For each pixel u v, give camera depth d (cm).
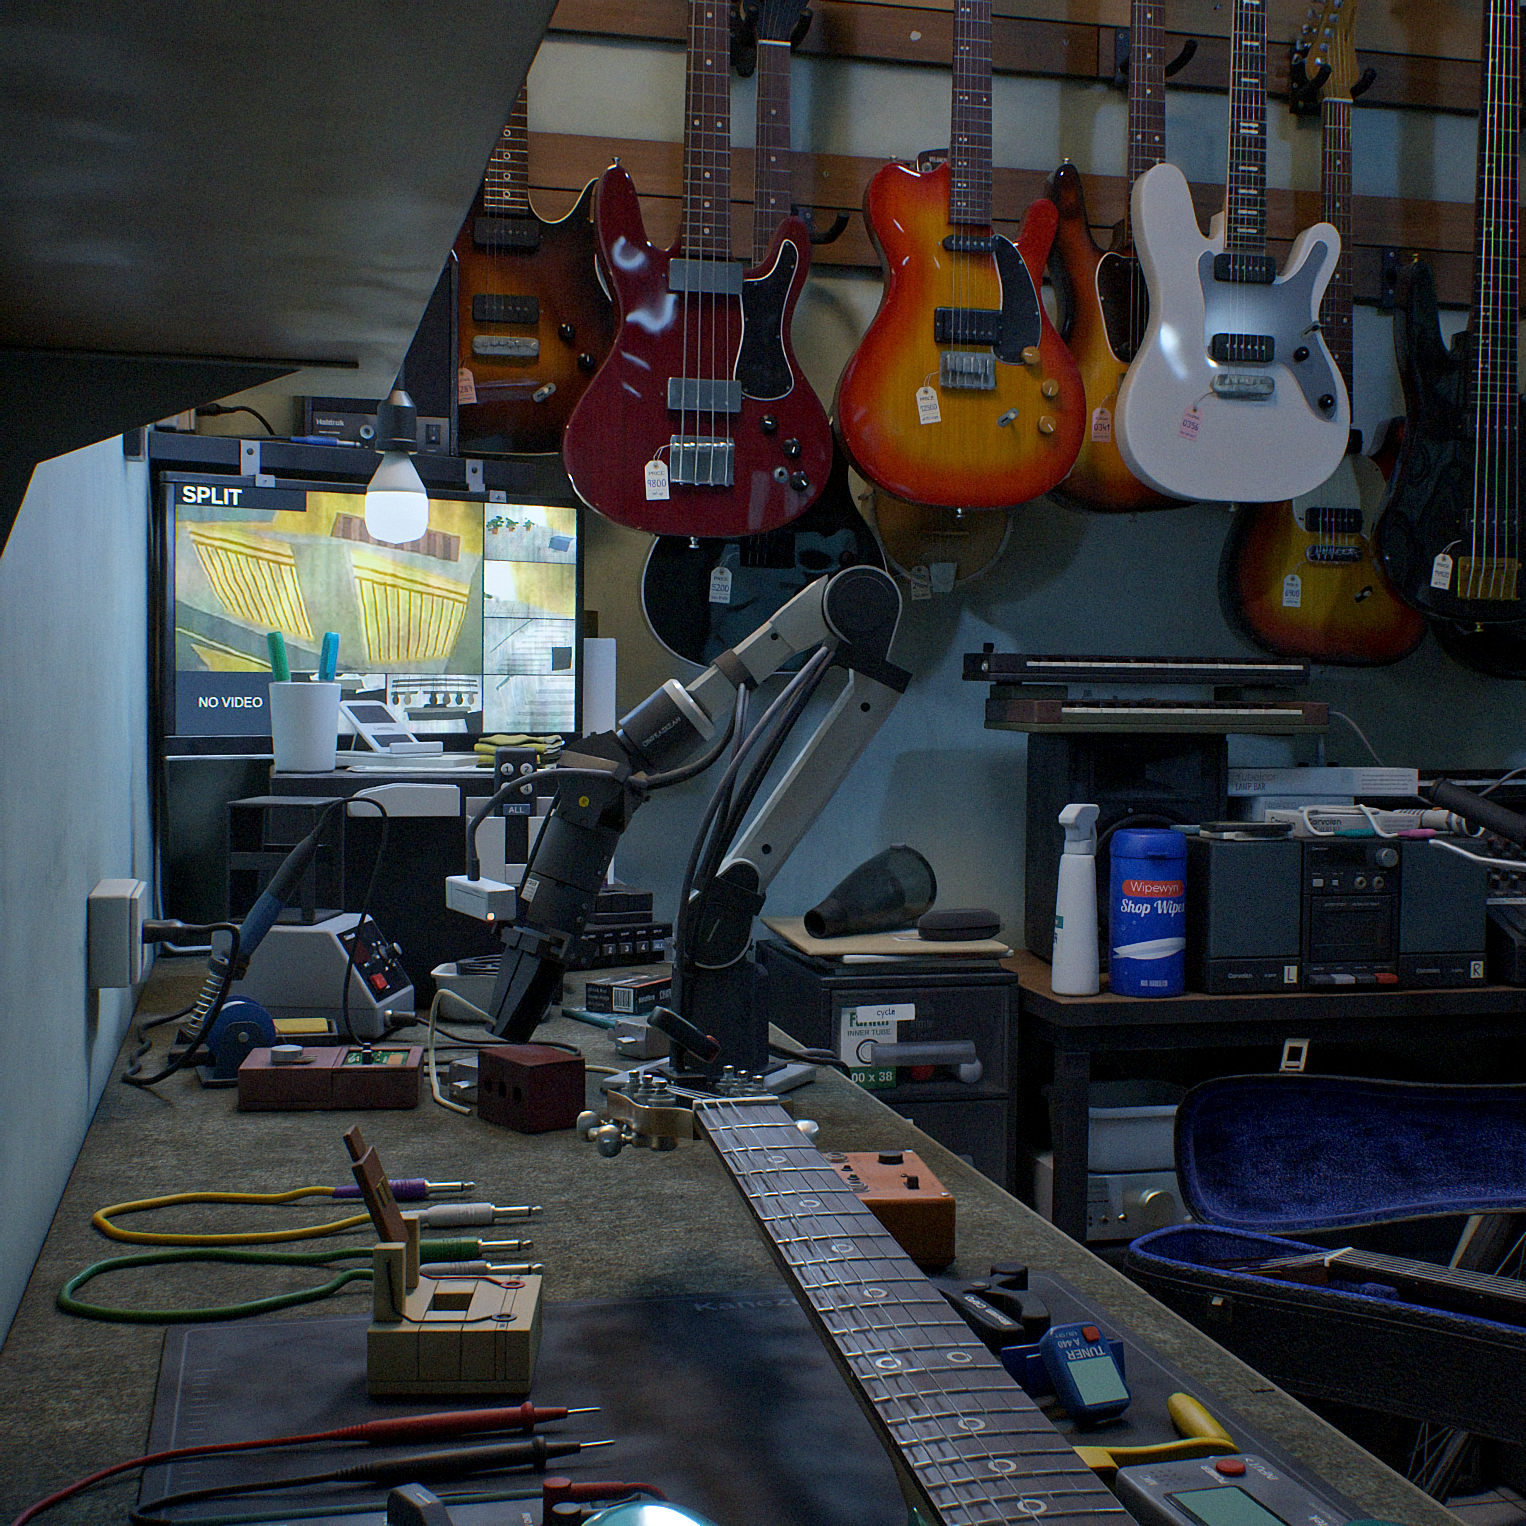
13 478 92.6
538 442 276.4
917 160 289.8
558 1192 135.9
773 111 273.2
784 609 166.6
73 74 49.0
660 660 292.8
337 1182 137.8
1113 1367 95.2
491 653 249.0
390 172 58.4
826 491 277.8
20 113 52.6
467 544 246.6
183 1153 145.4
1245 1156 220.6
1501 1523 282.3
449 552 245.2
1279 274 283.9
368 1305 111.4
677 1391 97.7
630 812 169.0
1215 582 313.2
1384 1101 213.4
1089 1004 256.1
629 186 248.4
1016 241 271.0
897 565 288.0
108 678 173.3
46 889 125.9
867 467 266.7
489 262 273.4
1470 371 284.6
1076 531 307.4
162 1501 83.5
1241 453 279.2
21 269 73.5
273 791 203.3
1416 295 282.9
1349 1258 198.6
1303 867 265.0
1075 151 304.9
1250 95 276.7
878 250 268.6
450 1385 96.4
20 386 92.6
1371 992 266.8
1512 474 287.5
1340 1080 212.0
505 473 256.2
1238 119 276.4
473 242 272.7
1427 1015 269.7
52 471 128.7
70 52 47.3
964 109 266.7
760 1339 105.5
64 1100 137.3
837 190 294.3
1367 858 266.8
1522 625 310.9
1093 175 303.6
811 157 293.1
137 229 66.5
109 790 174.7
